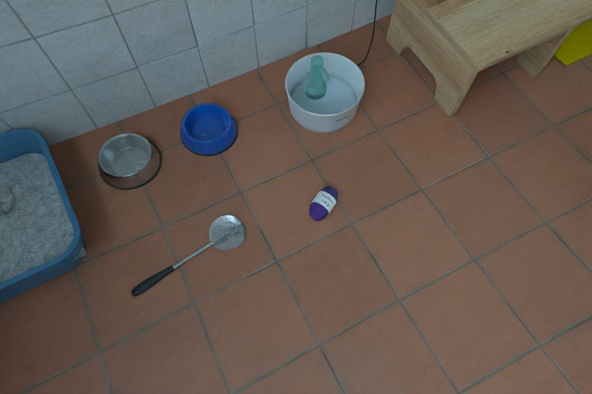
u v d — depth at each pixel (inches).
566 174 44.92
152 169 44.02
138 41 40.85
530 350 37.51
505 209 43.17
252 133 47.05
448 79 45.53
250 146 46.31
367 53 51.04
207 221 42.45
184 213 42.82
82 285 39.71
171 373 36.50
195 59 45.59
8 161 43.25
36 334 37.94
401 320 38.41
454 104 46.31
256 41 47.63
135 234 41.85
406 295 39.36
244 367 36.68
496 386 36.27
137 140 45.01
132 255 40.93
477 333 38.02
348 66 47.45
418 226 42.31
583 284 40.02
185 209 43.01
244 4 43.05
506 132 47.15
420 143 46.54
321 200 41.40
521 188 44.20
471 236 41.90
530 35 40.92
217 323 38.22
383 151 46.09
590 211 43.14
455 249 41.31
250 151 46.03
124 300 39.11
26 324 38.30
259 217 42.65
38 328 38.15
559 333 38.15
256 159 45.60
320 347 37.38
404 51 51.51
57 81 40.42
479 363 36.98
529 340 37.85
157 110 48.29
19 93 39.77
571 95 49.27
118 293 39.38
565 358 37.31
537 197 43.77
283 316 38.48
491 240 41.74
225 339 37.64
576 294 39.62
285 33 48.68
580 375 36.81
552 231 42.20
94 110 44.91
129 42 40.51
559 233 42.11
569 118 47.93
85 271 40.28
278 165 45.28
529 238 41.86
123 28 39.16
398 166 45.28
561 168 45.22
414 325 38.24
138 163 44.94
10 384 36.37
